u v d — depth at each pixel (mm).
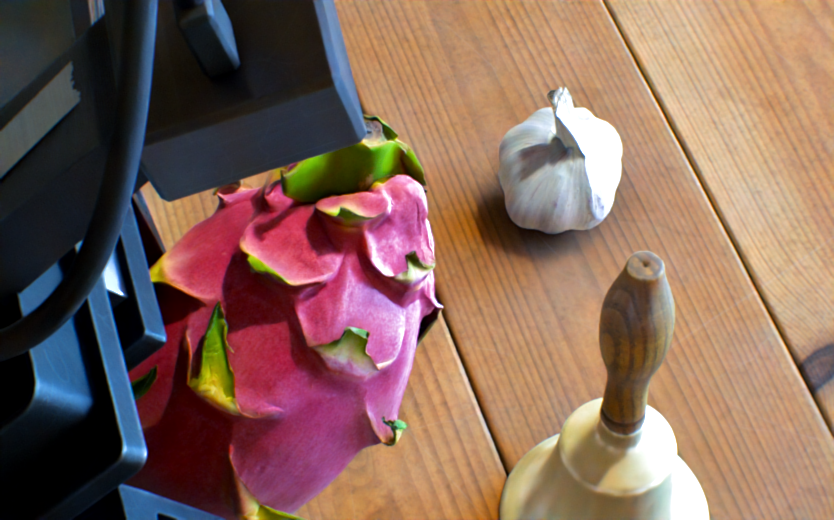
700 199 871
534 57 925
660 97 911
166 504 446
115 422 404
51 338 408
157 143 357
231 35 358
